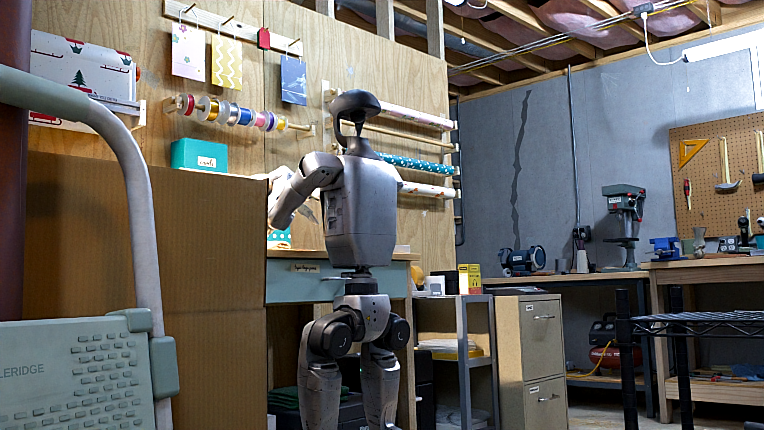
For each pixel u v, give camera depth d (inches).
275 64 106.66
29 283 29.99
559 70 198.14
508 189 204.80
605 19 164.51
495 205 207.67
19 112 25.27
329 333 63.51
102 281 32.39
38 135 78.86
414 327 122.29
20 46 25.51
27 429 21.42
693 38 172.32
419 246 128.23
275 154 104.74
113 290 32.76
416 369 104.10
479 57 191.14
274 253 72.89
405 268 89.49
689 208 167.00
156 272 28.46
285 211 67.86
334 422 65.37
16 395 21.31
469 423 103.38
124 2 88.69
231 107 94.40
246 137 100.98
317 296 77.60
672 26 166.62
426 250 129.66
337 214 67.26
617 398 177.37
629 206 167.37
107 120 27.64
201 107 91.88
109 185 32.89
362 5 152.66
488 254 208.27
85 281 31.80
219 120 94.13
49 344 22.79
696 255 146.85
